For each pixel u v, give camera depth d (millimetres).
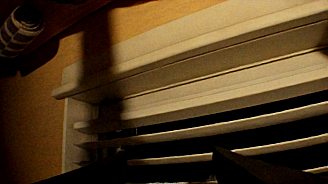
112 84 534
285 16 313
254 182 88
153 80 519
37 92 721
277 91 353
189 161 427
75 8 566
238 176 105
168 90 547
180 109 435
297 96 364
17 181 690
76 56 635
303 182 73
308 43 369
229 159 116
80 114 633
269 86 353
